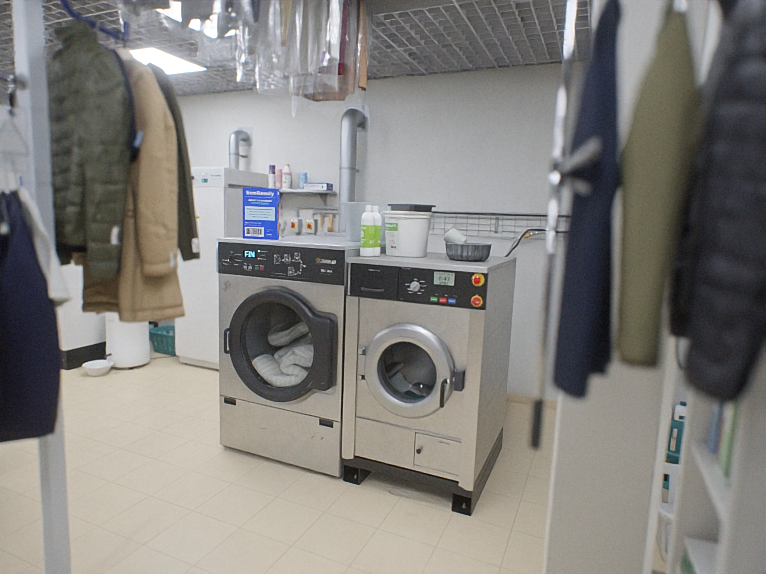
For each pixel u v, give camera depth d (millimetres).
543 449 3371
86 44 1557
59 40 1643
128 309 1745
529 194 4024
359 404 2765
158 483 2770
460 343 2488
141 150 1607
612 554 1690
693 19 1437
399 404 2603
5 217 1483
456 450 2558
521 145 4008
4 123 1542
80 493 2644
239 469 2955
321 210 4827
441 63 3944
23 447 3124
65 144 1669
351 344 2729
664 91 815
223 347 3107
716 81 986
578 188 894
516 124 4007
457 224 4293
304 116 4792
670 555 1615
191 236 1864
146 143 1606
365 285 2663
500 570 2178
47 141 1630
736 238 754
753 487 1023
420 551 2283
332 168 4729
